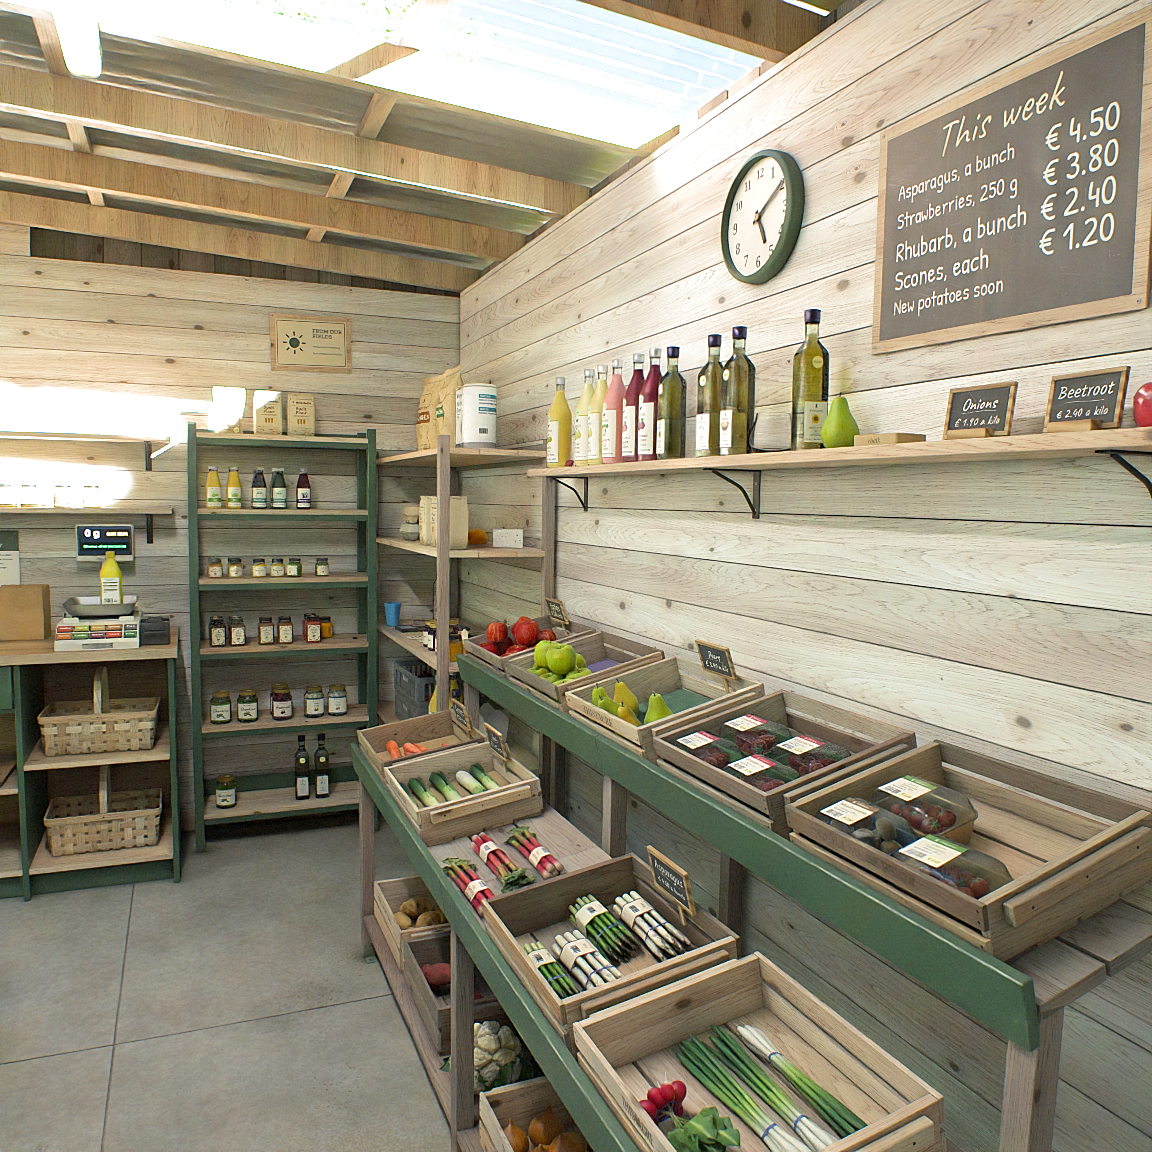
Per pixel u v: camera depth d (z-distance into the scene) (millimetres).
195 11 2006
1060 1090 1341
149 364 3727
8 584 3581
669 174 2393
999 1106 1446
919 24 1565
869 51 1684
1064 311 1312
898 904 1130
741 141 2082
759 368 2037
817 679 1869
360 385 4073
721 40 1871
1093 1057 1290
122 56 2417
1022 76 1364
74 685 3690
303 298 3946
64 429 3623
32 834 3282
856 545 1752
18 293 3519
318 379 3999
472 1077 1873
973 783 1382
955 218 1496
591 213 2854
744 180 2044
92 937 2942
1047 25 1328
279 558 3804
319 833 3930
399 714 3845
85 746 3308
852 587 1765
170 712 3331
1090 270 1270
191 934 2986
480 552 3046
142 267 3686
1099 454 1221
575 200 3052
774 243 1946
